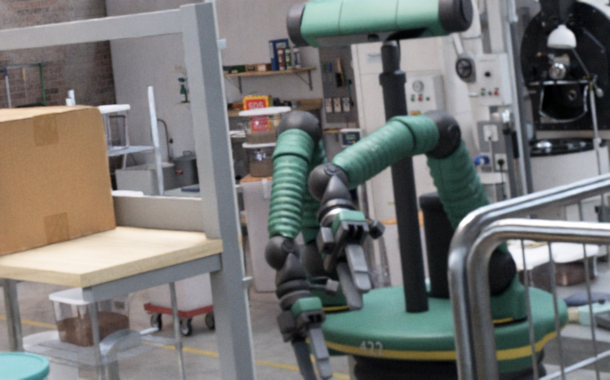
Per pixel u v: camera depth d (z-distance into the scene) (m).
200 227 2.125
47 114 2.178
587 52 9.397
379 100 8.593
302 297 2.747
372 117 8.651
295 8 3.046
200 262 2.022
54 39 2.321
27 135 2.152
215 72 2.050
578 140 9.501
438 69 8.215
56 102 15.759
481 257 1.418
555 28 9.369
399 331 2.861
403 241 2.987
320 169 2.555
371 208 8.727
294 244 2.801
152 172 14.989
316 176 2.551
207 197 2.055
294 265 2.775
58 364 6.597
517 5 11.848
